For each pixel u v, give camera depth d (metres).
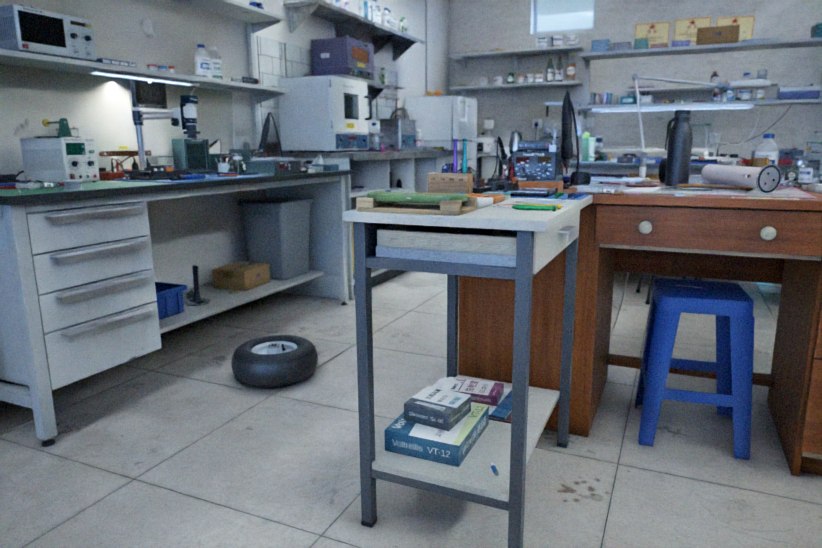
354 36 4.244
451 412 1.392
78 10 2.384
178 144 2.606
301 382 2.254
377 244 1.279
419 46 5.404
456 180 1.523
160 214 2.845
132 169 2.590
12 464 1.680
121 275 2.125
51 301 1.750
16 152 2.206
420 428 1.407
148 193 2.042
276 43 3.526
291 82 3.346
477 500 1.264
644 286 3.758
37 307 1.709
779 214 1.481
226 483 1.579
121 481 1.592
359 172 3.829
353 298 3.464
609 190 1.631
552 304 1.782
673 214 1.580
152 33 2.720
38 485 1.575
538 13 5.763
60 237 1.759
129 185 1.984
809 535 1.359
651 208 1.599
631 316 3.101
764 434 1.833
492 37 5.870
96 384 2.244
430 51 5.641
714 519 1.419
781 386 1.840
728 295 1.691
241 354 2.210
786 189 1.766
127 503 1.493
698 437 1.816
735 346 1.653
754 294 3.546
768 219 1.493
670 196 1.569
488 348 1.895
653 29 5.284
